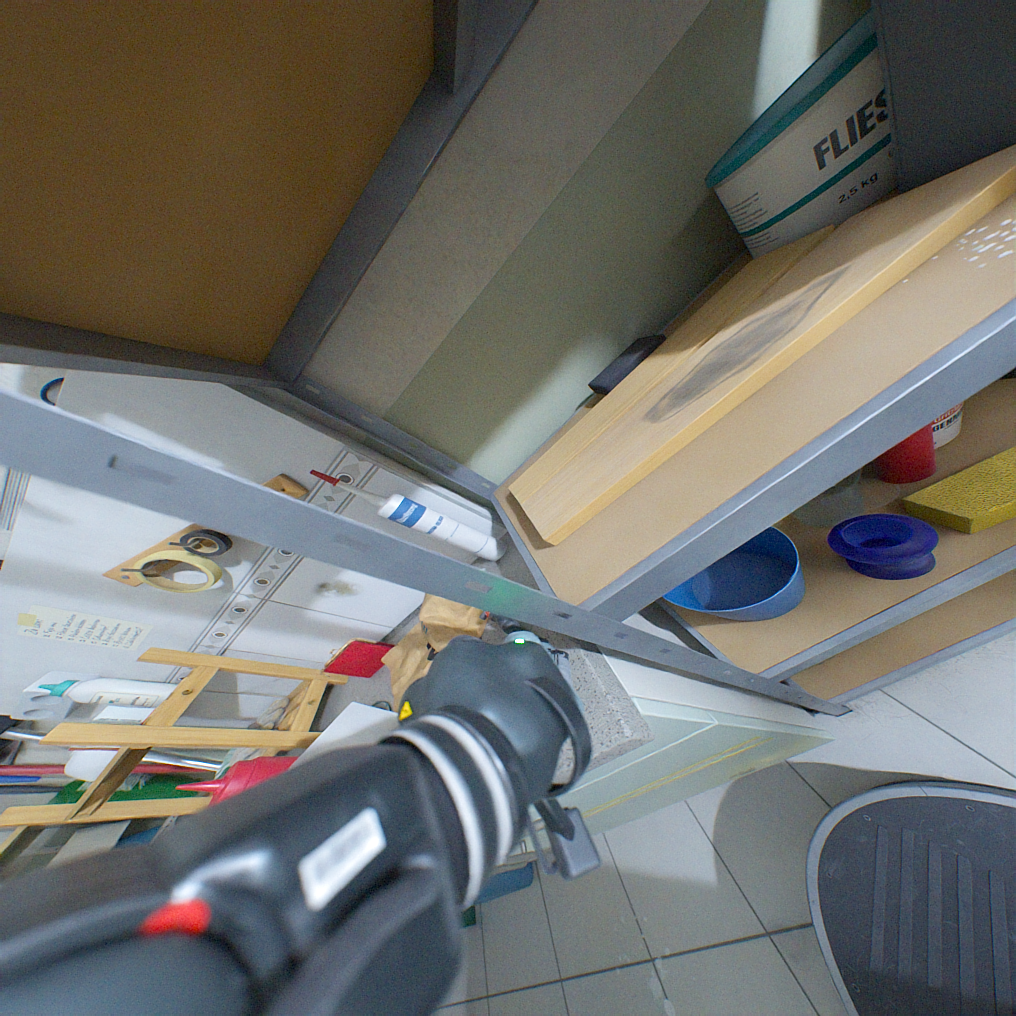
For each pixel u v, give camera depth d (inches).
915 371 6.31
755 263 12.77
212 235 8.20
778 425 7.88
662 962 25.45
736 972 22.76
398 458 19.87
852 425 6.56
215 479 4.42
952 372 6.11
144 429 14.33
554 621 8.49
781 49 12.65
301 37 6.76
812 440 7.02
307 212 10.33
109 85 5.04
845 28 12.66
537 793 4.52
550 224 14.48
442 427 19.23
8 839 34.99
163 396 13.73
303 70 7.24
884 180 10.12
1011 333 5.82
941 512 14.12
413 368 16.94
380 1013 2.13
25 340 5.57
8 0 3.91
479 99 11.87
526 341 17.27
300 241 10.99
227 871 2.12
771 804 26.38
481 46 10.46
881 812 17.52
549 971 29.98
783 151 10.06
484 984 32.99
